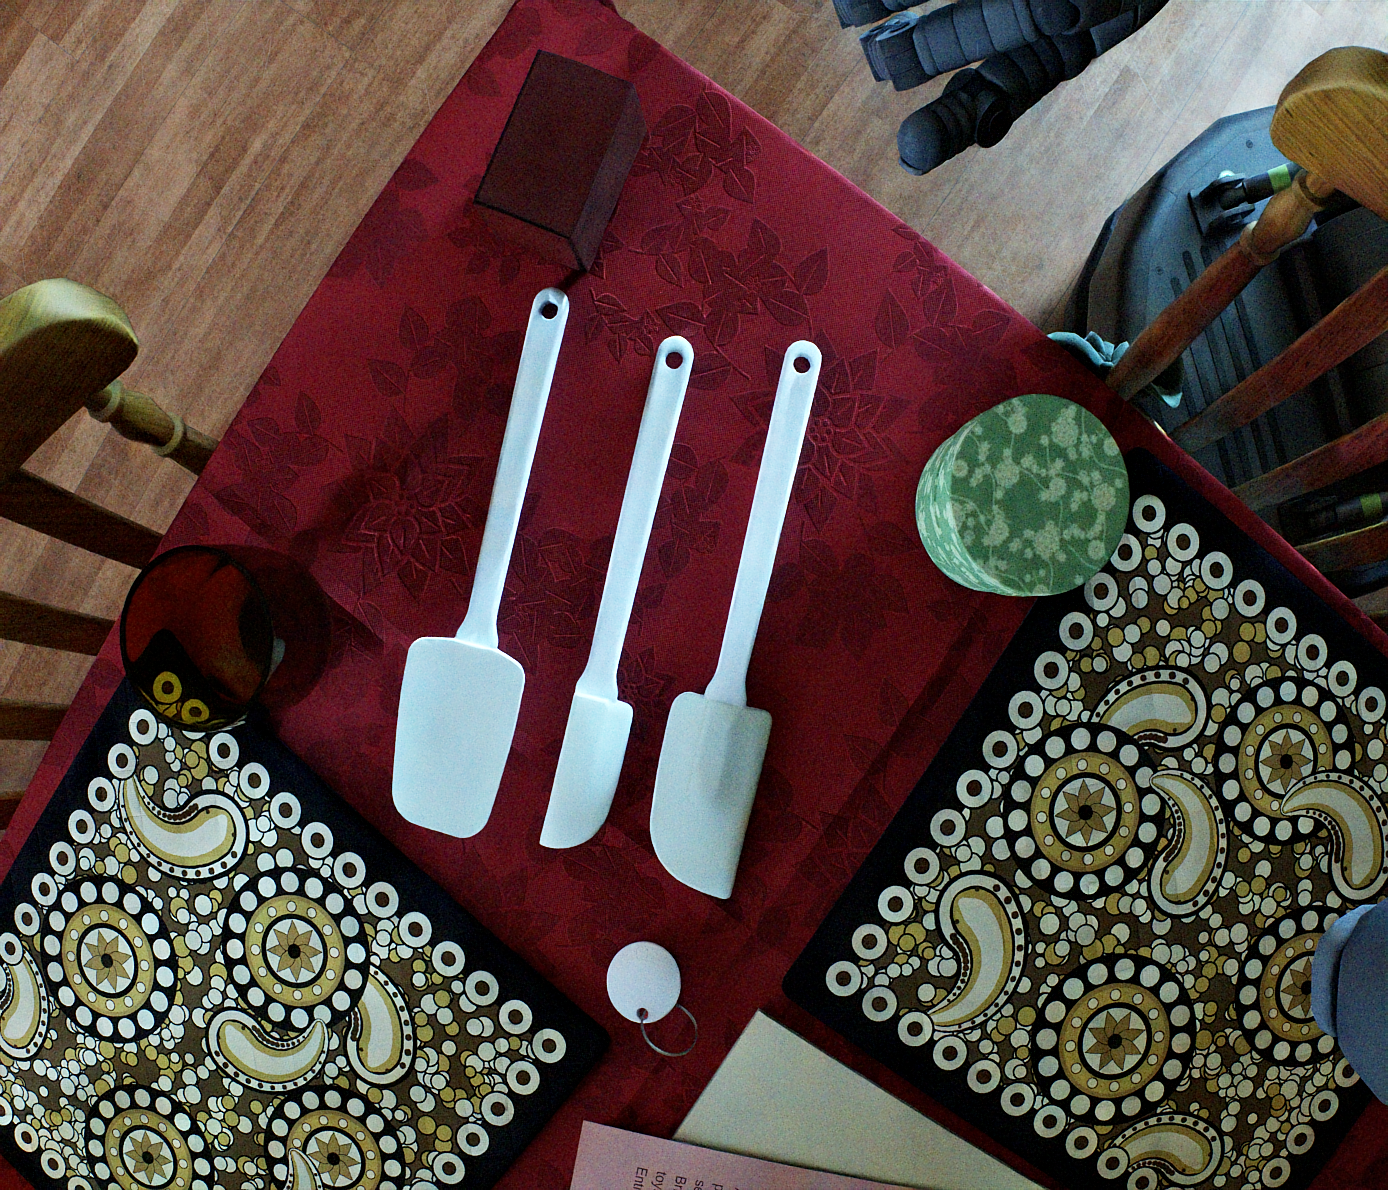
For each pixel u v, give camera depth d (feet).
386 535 1.571
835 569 1.555
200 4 4.016
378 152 4.009
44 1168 1.597
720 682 1.534
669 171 1.549
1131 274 3.146
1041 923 1.545
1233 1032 1.540
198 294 4.040
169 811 1.577
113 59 4.031
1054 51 0.876
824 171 1.543
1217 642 1.530
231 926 1.578
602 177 1.422
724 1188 1.558
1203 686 1.531
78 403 1.524
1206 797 1.534
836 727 1.559
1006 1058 1.550
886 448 1.549
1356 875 1.530
